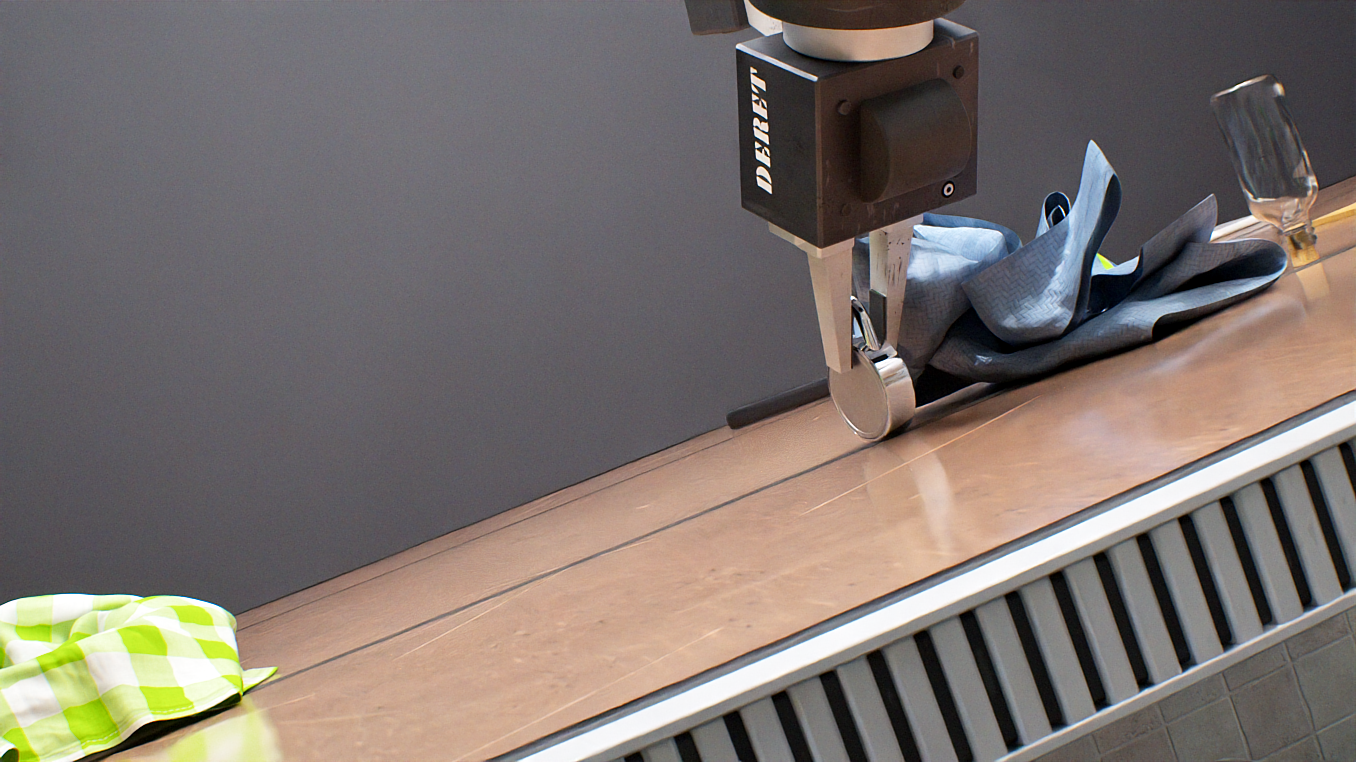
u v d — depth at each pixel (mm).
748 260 1875
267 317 1777
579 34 1858
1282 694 2808
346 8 1814
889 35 913
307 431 1776
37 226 1739
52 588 1717
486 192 1828
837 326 994
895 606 520
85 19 1762
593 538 1099
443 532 1795
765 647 519
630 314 1847
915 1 892
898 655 494
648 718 493
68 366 1735
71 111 1753
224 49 1787
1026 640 505
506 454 1813
